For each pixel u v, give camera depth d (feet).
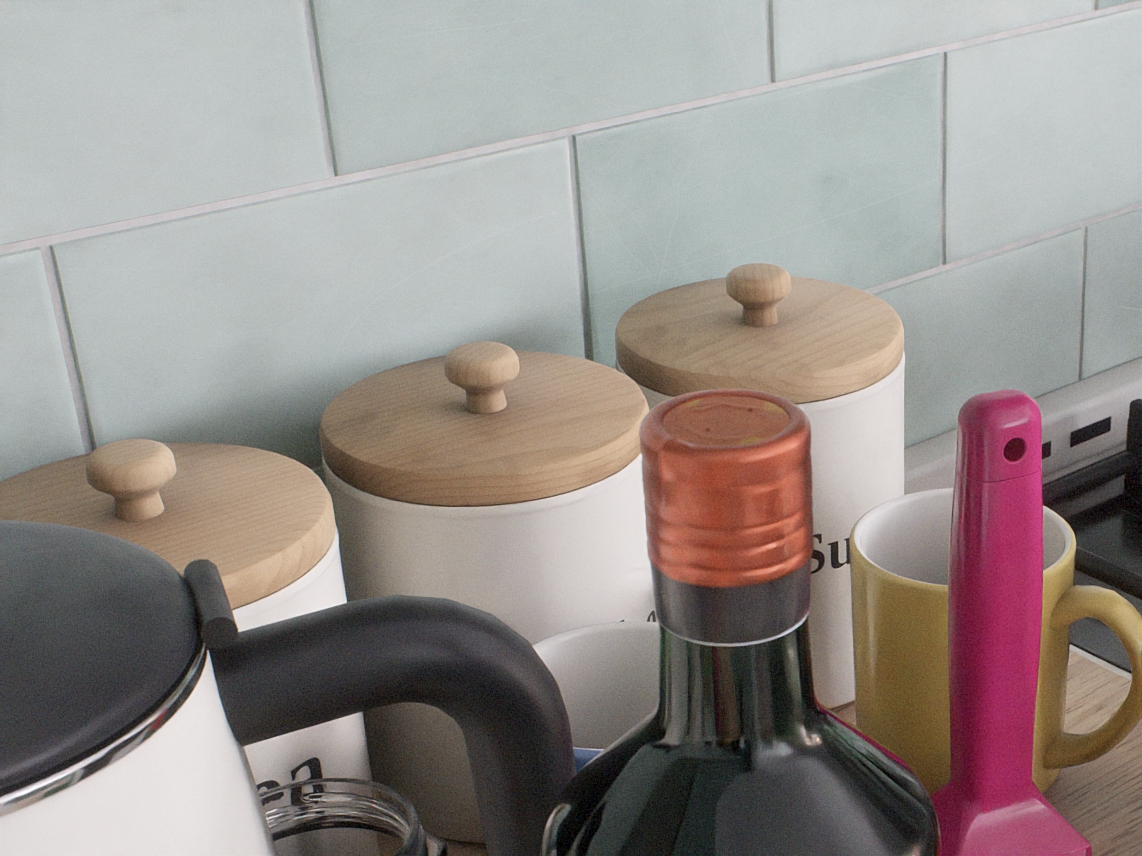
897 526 2.534
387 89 2.426
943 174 3.132
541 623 2.299
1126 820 2.488
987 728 2.109
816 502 2.544
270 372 2.441
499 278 2.621
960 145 3.128
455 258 2.566
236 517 2.093
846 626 2.649
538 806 1.583
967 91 3.100
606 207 2.701
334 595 2.140
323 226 2.426
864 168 3.004
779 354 2.507
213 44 2.265
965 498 1.999
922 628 2.354
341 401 2.355
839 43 2.889
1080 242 3.406
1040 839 2.175
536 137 2.599
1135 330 3.591
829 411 2.498
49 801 1.274
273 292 2.410
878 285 3.107
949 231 3.174
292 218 2.396
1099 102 3.320
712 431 1.275
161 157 2.266
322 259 2.439
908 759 2.449
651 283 2.796
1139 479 3.388
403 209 2.492
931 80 3.041
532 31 2.537
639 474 2.344
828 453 2.522
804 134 2.901
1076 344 3.488
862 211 3.030
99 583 1.418
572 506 2.260
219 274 2.357
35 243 2.211
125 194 2.252
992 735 2.115
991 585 2.029
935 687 2.387
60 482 2.156
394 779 2.422
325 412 2.335
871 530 2.492
